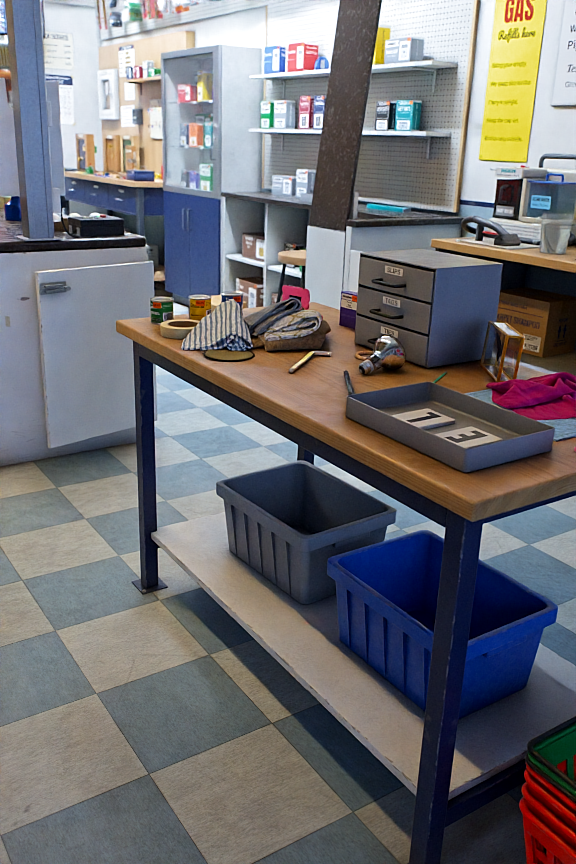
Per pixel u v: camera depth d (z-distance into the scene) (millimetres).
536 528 2807
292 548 1926
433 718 1315
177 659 2038
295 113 5128
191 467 3223
